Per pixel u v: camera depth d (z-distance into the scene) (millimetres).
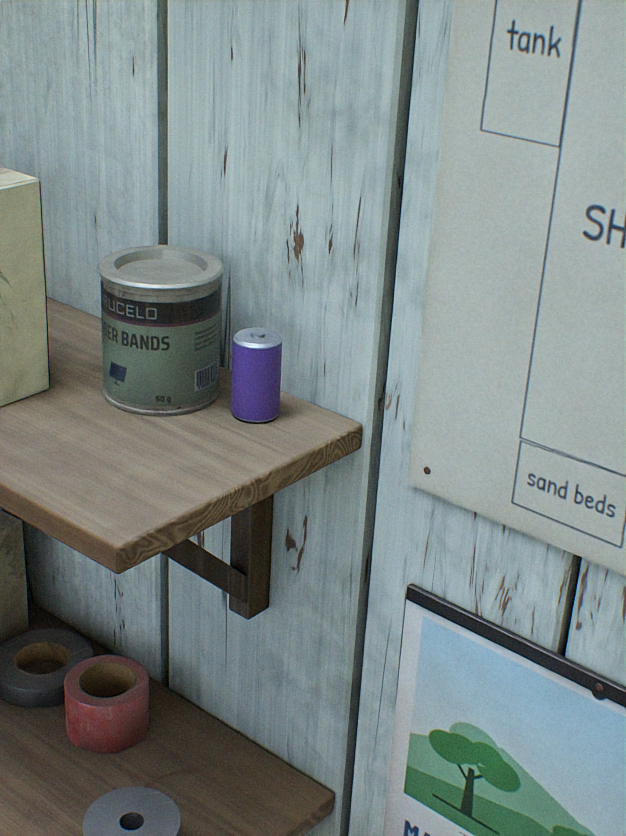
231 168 842
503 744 834
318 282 821
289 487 903
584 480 727
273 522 927
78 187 956
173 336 801
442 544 821
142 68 869
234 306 882
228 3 798
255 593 936
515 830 852
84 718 990
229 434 806
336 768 968
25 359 829
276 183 819
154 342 801
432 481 805
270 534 926
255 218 841
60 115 944
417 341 781
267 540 925
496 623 811
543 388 726
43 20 923
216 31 812
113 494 727
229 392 865
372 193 769
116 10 868
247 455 780
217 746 1017
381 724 917
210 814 947
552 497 746
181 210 887
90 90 912
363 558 883
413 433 803
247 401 814
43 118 958
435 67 710
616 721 764
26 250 800
